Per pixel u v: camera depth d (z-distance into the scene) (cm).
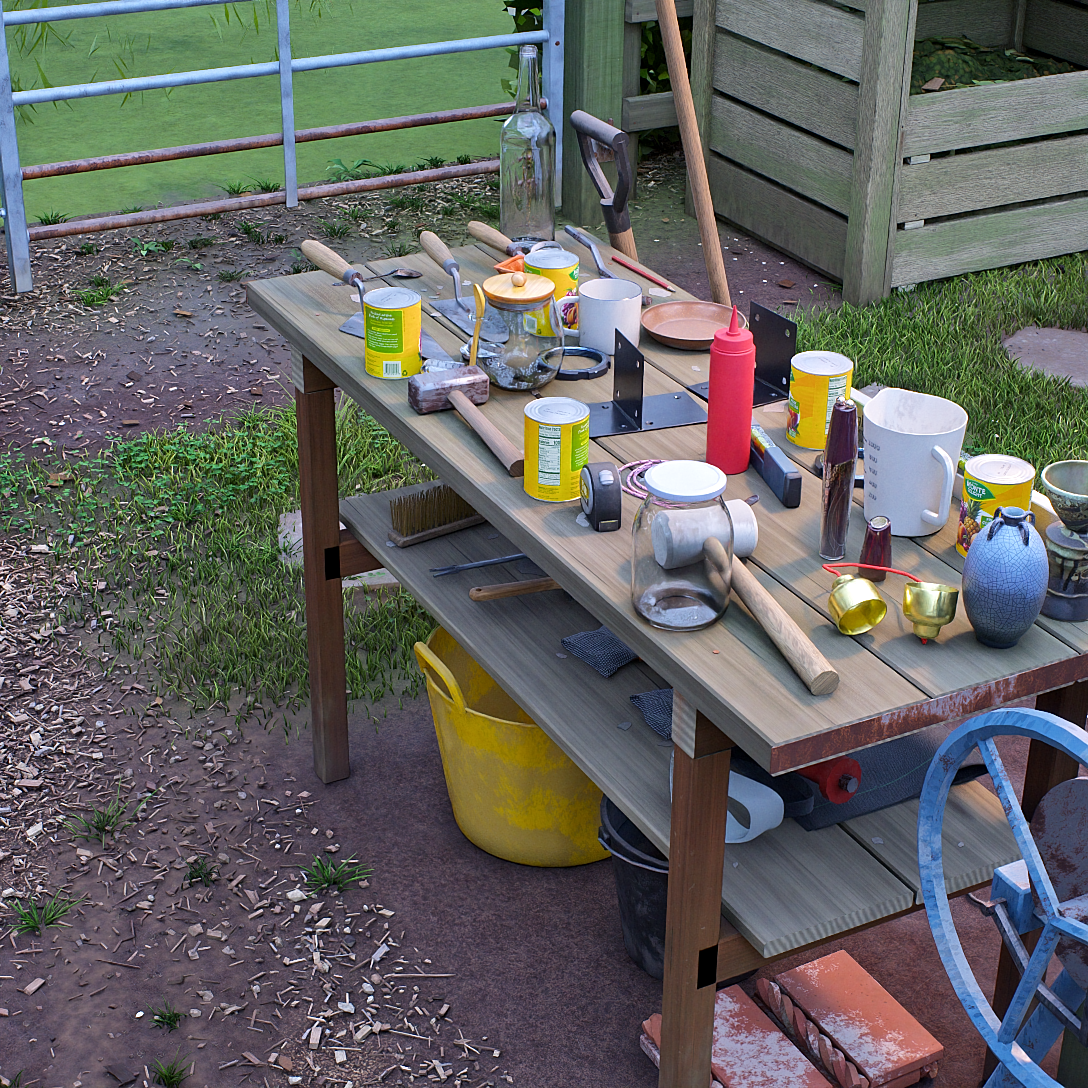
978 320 503.7
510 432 257.0
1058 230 540.1
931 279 526.1
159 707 345.8
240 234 560.3
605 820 278.1
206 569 389.2
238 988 281.9
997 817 242.7
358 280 290.1
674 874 221.5
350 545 308.5
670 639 211.8
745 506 225.2
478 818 305.7
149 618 371.3
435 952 289.0
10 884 301.0
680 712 211.7
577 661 273.6
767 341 268.7
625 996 281.0
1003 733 159.8
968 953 290.1
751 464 249.2
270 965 286.5
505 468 247.7
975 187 520.3
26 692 350.4
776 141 536.0
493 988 282.3
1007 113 515.0
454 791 308.4
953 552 229.6
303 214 574.8
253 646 360.9
